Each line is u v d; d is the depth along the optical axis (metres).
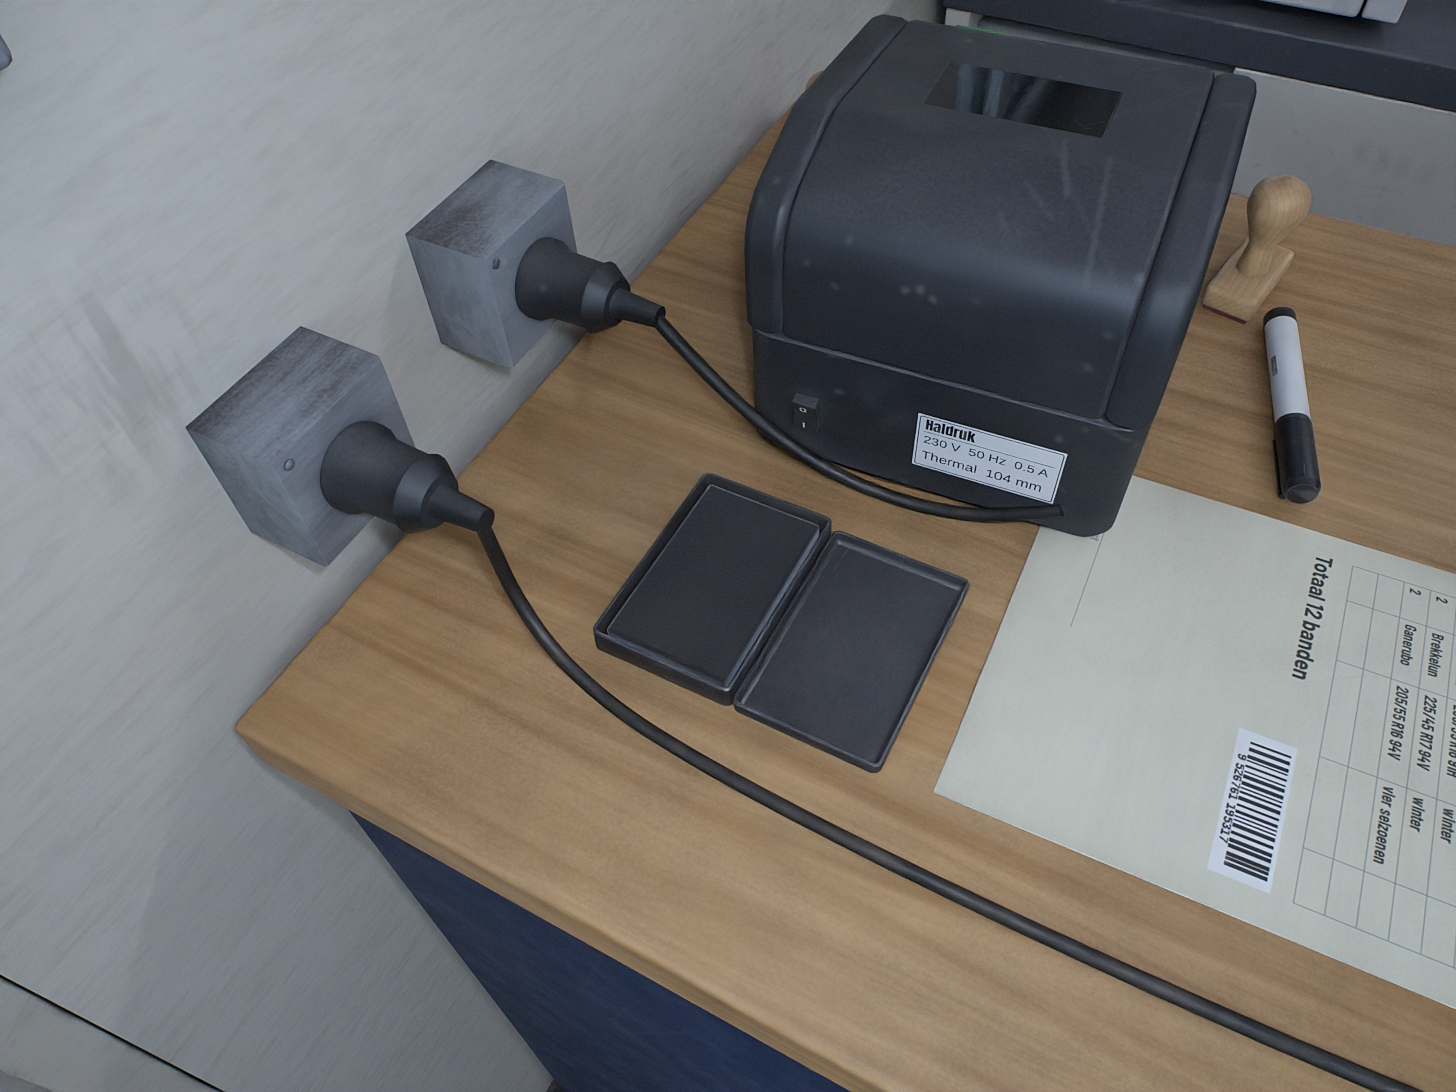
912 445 0.525
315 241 0.461
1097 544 0.533
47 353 0.371
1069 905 0.425
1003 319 0.447
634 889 0.436
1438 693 0.475
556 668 0.502
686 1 0.657
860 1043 0.397
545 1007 0.733
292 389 0.446
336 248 0.473
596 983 0.577
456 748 0.478
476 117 0.524
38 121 0.341
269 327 0.455
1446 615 0.499
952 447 0.514
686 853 0.444
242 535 0.484
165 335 0.411
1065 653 0.495
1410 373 0.599
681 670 0.480
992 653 0.496
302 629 0.544
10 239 0.346
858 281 0.465
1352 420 0.578
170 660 0.472
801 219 0.462
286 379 0.449
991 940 0.418
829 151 0.468
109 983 0.509
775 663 0.495
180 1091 0.589
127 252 0.384
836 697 0.483
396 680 0.501
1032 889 0.429
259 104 0.412
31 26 0.329
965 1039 0.396
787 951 0.418
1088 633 0.501
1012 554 0.532
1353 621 0.499
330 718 0.490
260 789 0.559
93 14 0.344
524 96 0.551
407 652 0.511
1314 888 0.424
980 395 0.483
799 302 0.487
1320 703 0.474
